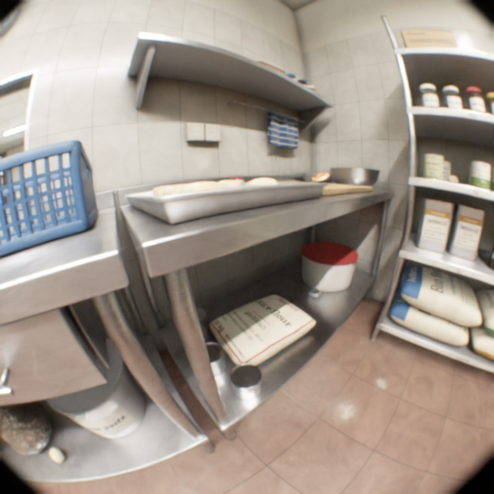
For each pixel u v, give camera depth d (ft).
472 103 0.840
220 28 2.157
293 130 3.687
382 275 3.871
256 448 1.436
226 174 3.176
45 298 0.343
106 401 0.881
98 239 0.614
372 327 3.240
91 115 1.600
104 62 1.382
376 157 3.356
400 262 2.329
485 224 1.693
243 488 0.886
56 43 0.702
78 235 0.717
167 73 1.919
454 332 1.630
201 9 1.758
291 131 3.637
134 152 2.146
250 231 0.807
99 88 1.518
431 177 1.793
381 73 2.446
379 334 3.008
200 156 2.790
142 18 1.320
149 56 1.306
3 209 0.406
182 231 0.641
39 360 0.330
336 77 3.294
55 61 0.873
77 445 0.631
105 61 1.383
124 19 1.161
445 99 1.632
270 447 1.437
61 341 0.403
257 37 2.673
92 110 1.583
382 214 3.406
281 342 2.178
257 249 4.078
